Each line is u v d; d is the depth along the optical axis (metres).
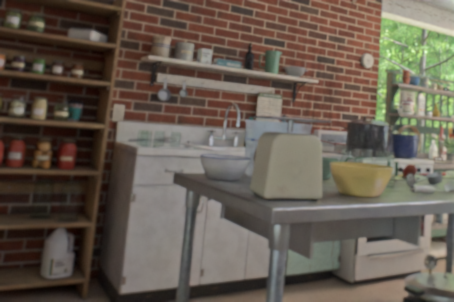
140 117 3.283
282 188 1.229
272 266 1.144
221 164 1.523
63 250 2.689
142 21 3.352
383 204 1.304
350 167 1.383
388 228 1.609
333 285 3.313
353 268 3.338
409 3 4.980
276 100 3.871
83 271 2.760
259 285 3.128
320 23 4.267
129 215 2.631
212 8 3.677
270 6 3.980
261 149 1.306
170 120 3.404
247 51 3.816
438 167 4.189
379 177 1.388
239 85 3.727
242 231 3.009
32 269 2.763
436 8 5.225
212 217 2.903
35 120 2.627
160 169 2.748
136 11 3.336
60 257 2.675
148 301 2.711
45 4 2.935
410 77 4.662
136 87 3.285
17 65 2.622
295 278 3.292
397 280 3.529
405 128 4.707
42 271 2.673
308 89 4.125
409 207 1.358
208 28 3.639
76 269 2.840
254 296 2.978
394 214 1.322
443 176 2.395
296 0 4.138
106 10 2.985
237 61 3.604
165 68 3.417
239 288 3.044
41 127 2.925
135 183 2.659
